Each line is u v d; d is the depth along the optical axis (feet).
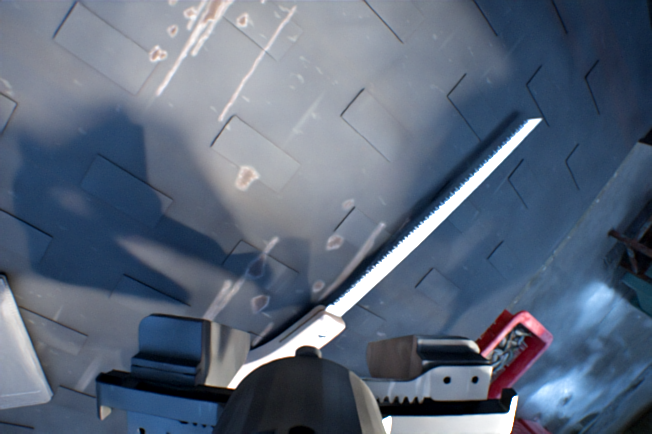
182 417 0.420
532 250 1.137
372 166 0.794
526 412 8.468
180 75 0.587
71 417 0.827
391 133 0.769
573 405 10.045
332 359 1.033
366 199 0.827
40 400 0.725
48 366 0.739
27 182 0.566
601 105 0.956
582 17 0.797
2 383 0.666
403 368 0.530
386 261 0.871
